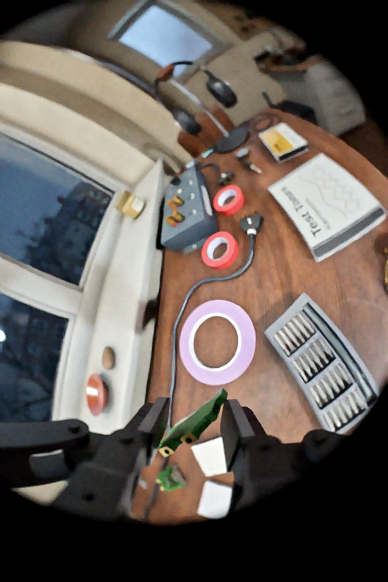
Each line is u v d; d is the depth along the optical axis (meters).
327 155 0.095
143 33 0.395
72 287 0.411
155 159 0.613
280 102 0.586
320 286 0.095
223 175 0.277
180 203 0.303
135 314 0.258
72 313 0.387
